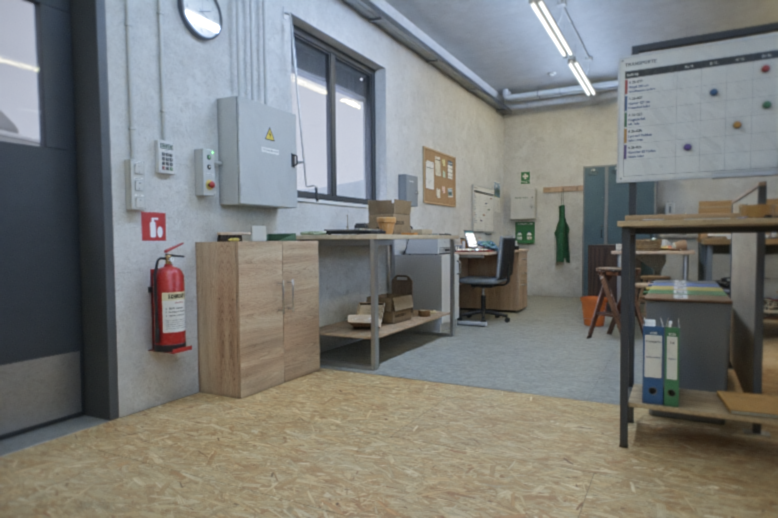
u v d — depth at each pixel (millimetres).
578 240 8012
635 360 3864
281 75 3734
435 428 2494
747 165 2289
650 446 2267
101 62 2573
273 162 3421
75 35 2626
